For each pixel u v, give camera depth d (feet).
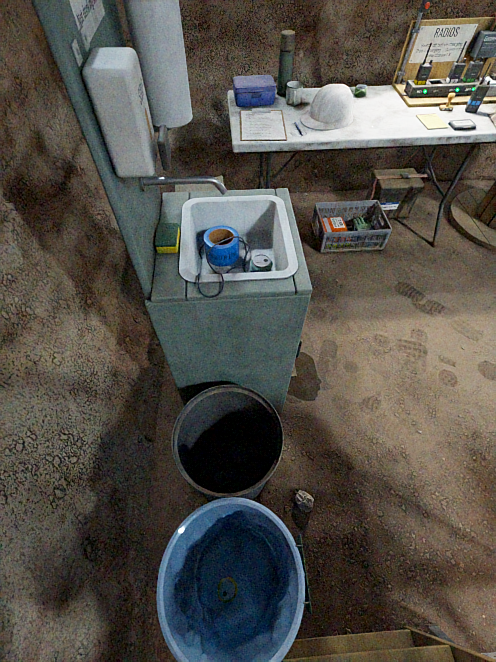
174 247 3.043
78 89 1.643
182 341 3.351
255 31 7.229
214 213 3.630
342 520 4.475
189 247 3.137
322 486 4.709
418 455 4.960
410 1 7.141
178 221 3.366
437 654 2.966
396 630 3.722
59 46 1.503
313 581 4.110
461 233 7.773
